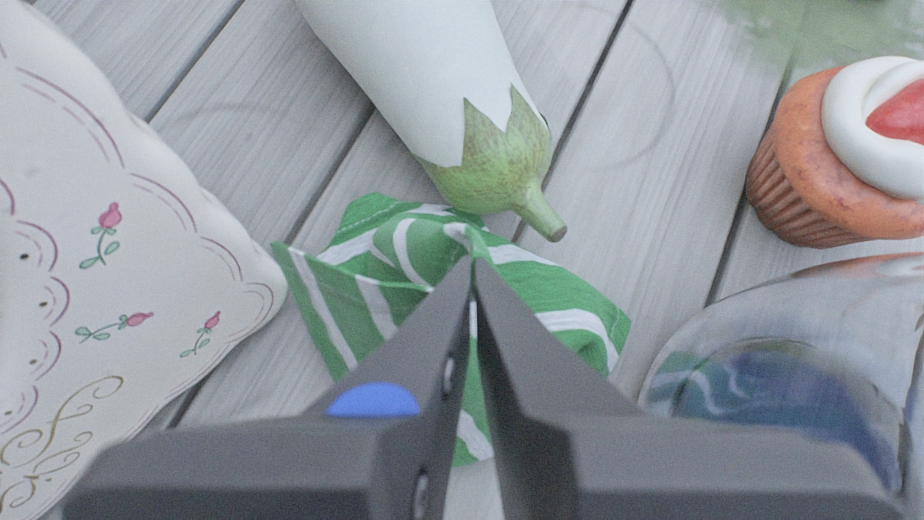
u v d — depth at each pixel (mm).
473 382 158
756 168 241
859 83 195
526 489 75
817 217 209
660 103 264
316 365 217
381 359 85
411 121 207
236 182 240
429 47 197
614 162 252
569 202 245
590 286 219
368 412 71
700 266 238
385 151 248
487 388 106
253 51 261
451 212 238
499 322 95
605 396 76
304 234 234
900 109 185
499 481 100
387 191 242
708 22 281
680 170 253
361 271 221
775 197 226
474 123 197
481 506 204
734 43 277
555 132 256
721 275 241
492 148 195
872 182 191
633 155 254
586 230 241
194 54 261
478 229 226
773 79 272
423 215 220
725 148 258
